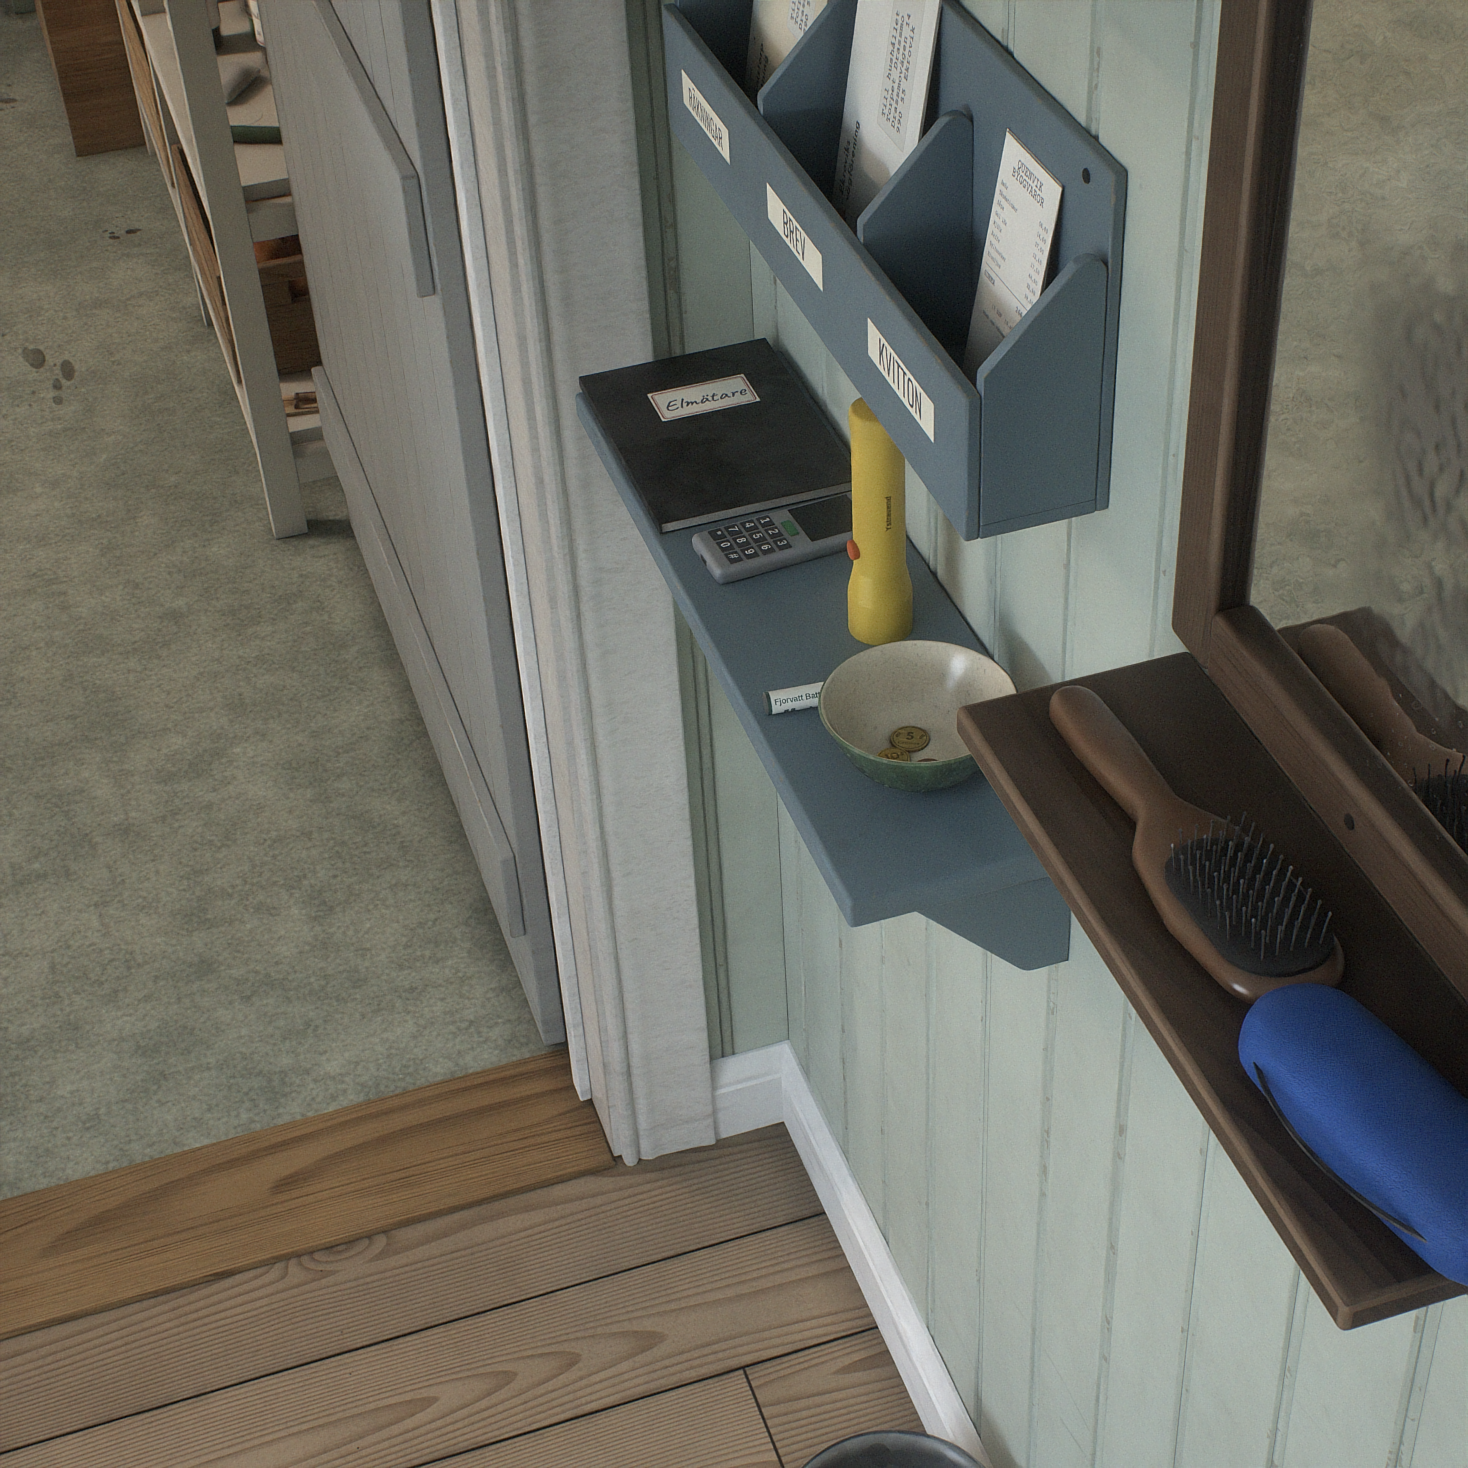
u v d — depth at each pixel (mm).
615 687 2127
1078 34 1239
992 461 1302
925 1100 2025
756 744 1556
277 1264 2427
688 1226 2437
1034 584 1488
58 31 4177
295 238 3571
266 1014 2690
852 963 2156
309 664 3167
